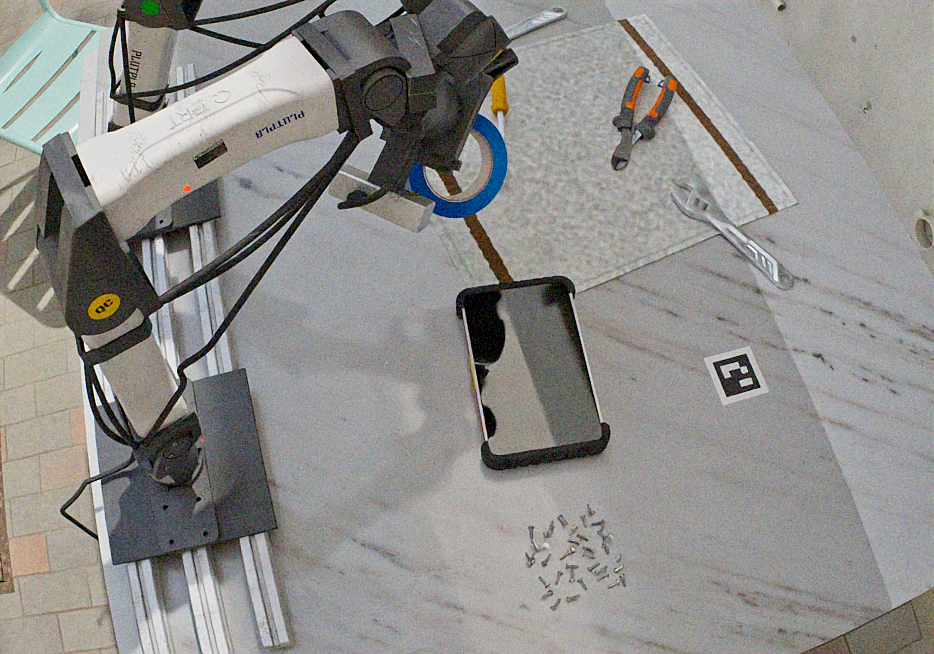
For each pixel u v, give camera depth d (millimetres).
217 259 609
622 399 991
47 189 529
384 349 1018
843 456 958
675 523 921
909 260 1094
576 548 908
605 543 900
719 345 1026
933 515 919
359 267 1072
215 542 864
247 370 1002
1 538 1740
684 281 1069
